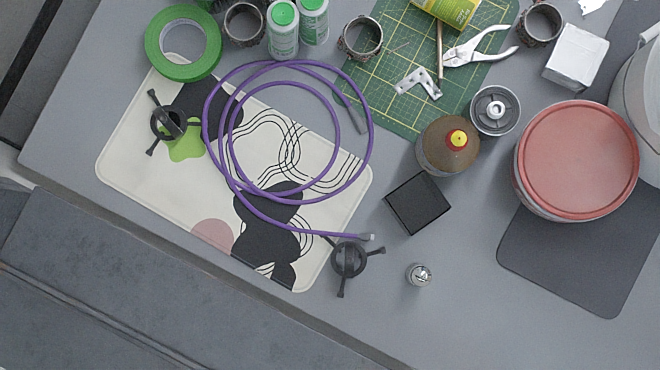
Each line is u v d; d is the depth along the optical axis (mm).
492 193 1739
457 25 1701
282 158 1739
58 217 1452
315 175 1737
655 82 1438
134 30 1755
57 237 1450
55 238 1450
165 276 1447
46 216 1452
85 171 1740
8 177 1642
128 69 1751
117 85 1749
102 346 1441
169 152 1739
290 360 1440
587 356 1723
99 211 1878
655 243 1734
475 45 1736
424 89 1745
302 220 1733
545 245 1729
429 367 1721
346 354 1441
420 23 1752
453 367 1721
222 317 1444
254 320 1444
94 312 1432
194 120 1742
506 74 1751
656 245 1734
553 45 1754
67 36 2501
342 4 1758
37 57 2497
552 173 1595
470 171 1741
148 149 1739
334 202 1734
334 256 1711
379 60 1748
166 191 1735
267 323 1443
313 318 1959
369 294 1728
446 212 1737
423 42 1750
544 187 1594
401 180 1740
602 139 1594
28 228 1451
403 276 1730
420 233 1735
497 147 1744
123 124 1742
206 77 1747
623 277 1726
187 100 1744
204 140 1724
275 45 1644
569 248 1728
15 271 1435
